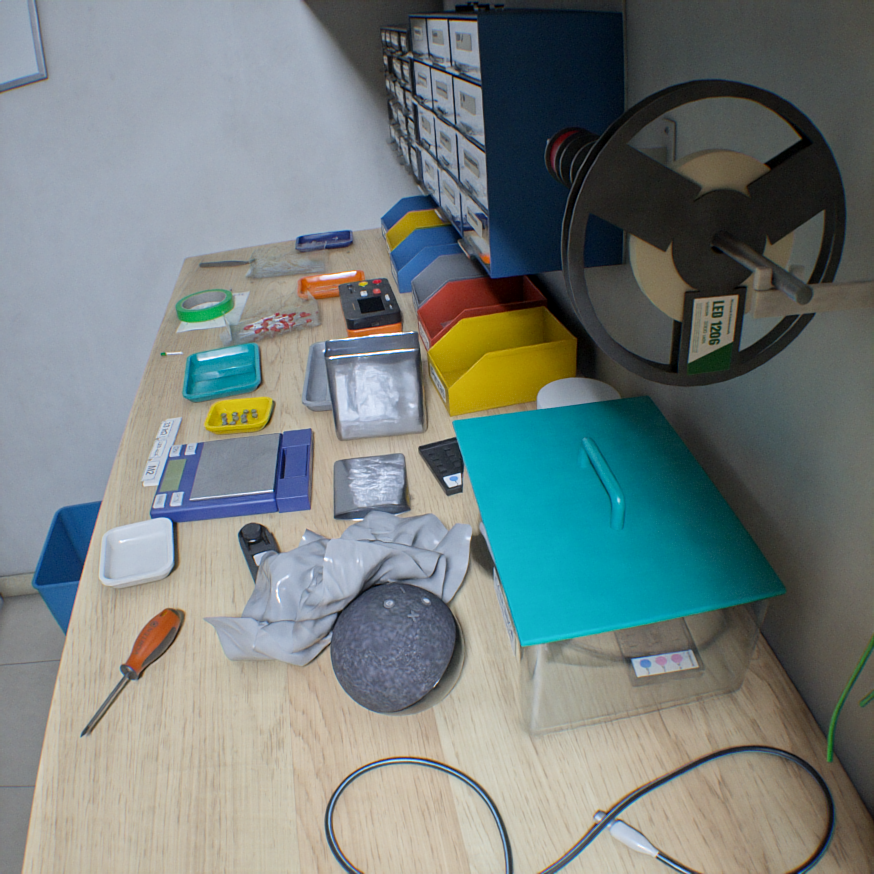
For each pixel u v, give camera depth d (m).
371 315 1.073
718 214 0.368
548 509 0.555
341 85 1.432
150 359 1.113
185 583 0.688
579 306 0.386
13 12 1.203
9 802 1.409
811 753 0.469
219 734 0.541
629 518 0.538
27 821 1.370
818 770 0.456
